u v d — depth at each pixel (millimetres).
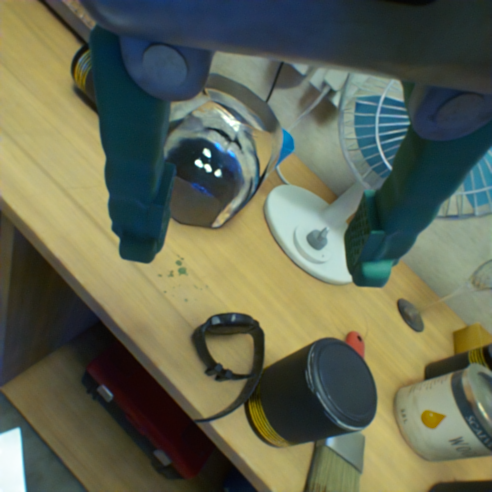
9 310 507
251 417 285
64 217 312
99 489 794
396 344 489
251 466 269
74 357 934
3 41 416
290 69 643
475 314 661
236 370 315
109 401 839
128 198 111
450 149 81
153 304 309
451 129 73
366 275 136
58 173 339
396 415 391
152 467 878
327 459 293
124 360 830
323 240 470
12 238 371
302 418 241
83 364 935
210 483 930
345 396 236
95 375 807
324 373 239
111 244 323
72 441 820
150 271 329
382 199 117
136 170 99
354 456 305
